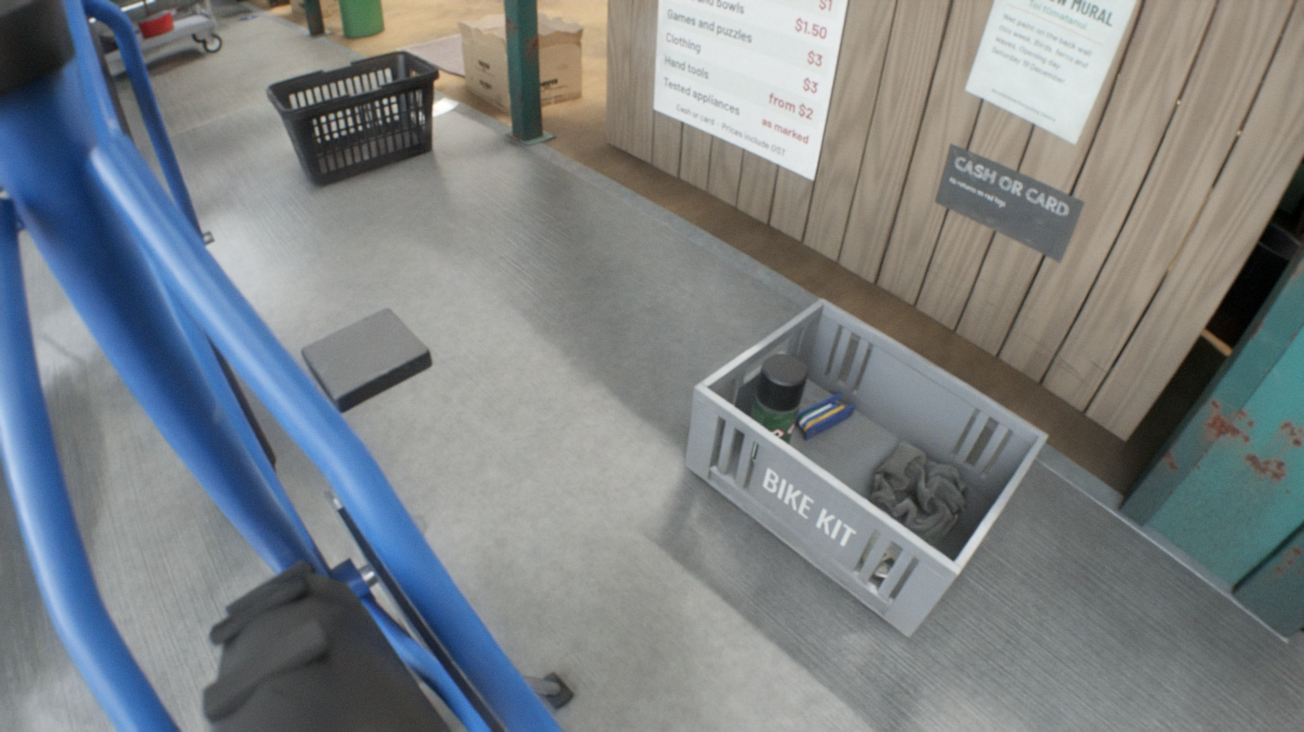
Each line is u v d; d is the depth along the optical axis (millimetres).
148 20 2503
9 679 628
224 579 791
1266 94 654
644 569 858
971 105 1014
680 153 1610
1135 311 955
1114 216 916
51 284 1261
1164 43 733
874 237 1300
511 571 843
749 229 1488
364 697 112
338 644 132
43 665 655
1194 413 796
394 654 156
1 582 725
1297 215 1967
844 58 1146
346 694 110
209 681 687
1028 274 1080
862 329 979
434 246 1382
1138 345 974
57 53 110
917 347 1218
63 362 1071
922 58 1032
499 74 1881
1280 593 758
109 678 126
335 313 1206
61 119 123
